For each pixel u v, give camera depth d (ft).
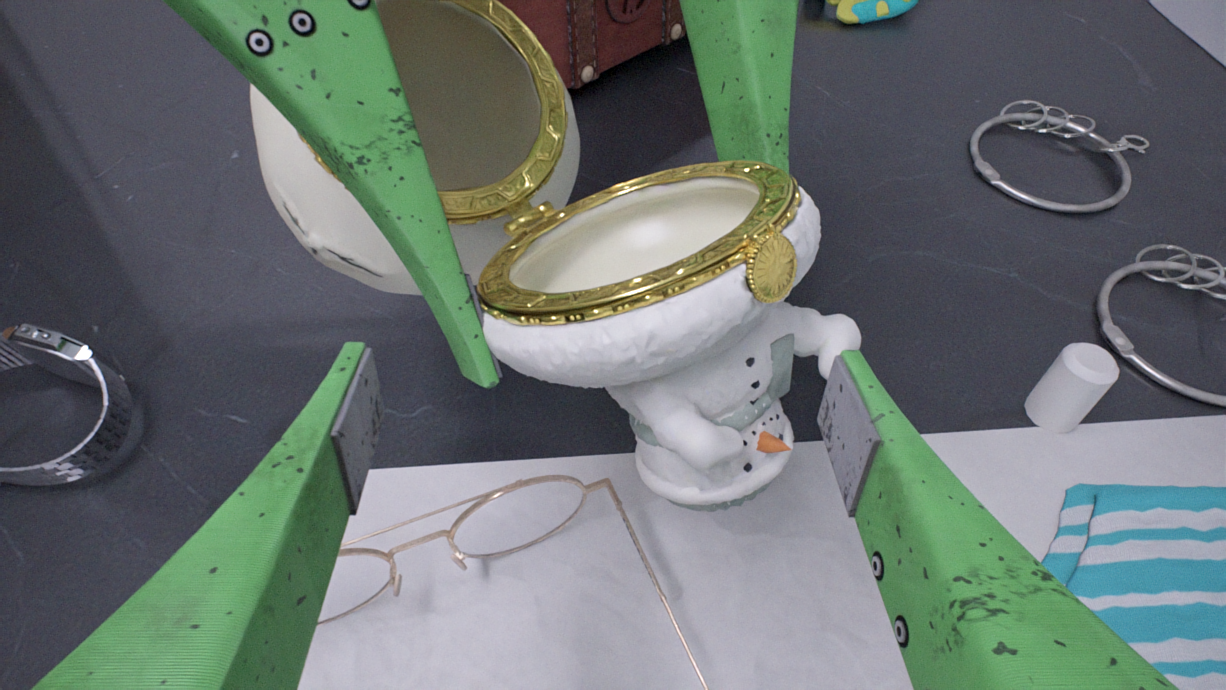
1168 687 0.286
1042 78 1.618
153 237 1.187
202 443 0.960
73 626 0.811
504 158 0.844
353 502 0.415
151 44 1.535
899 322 1.149
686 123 1.451
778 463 0.576
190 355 1.046
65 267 1.138
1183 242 1.300
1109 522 0.915
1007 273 1.229
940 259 1.243
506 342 0.499
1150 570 0.880
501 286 0.537
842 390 0.448
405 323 1.101
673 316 0.448
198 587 0.303
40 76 1.446
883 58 1.639
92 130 1.349
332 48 0.455
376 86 0.470
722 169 0.604
